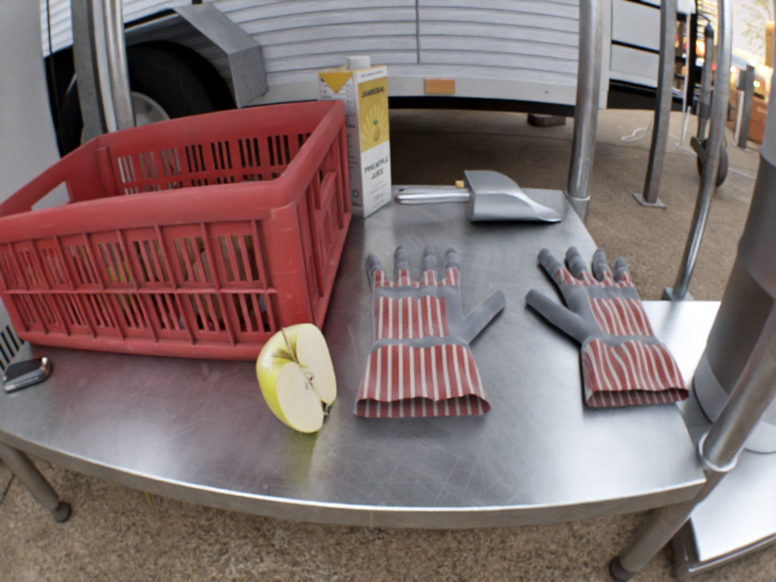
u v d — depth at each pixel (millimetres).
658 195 1349
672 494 280
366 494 301
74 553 434
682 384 338
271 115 560
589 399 359
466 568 463
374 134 607
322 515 303
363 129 583
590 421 341
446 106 1260
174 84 858
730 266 975
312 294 428
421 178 1431
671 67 1026
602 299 446
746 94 1905
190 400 375
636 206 1265
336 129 497
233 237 507
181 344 400
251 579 450
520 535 493
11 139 551
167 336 404
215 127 569
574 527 491
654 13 1089
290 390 313
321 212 463
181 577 440
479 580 448
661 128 1141
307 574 461
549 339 427
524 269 530
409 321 429
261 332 393
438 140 1782
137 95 882
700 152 1451
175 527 501
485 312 439
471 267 536
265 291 360
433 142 1759
